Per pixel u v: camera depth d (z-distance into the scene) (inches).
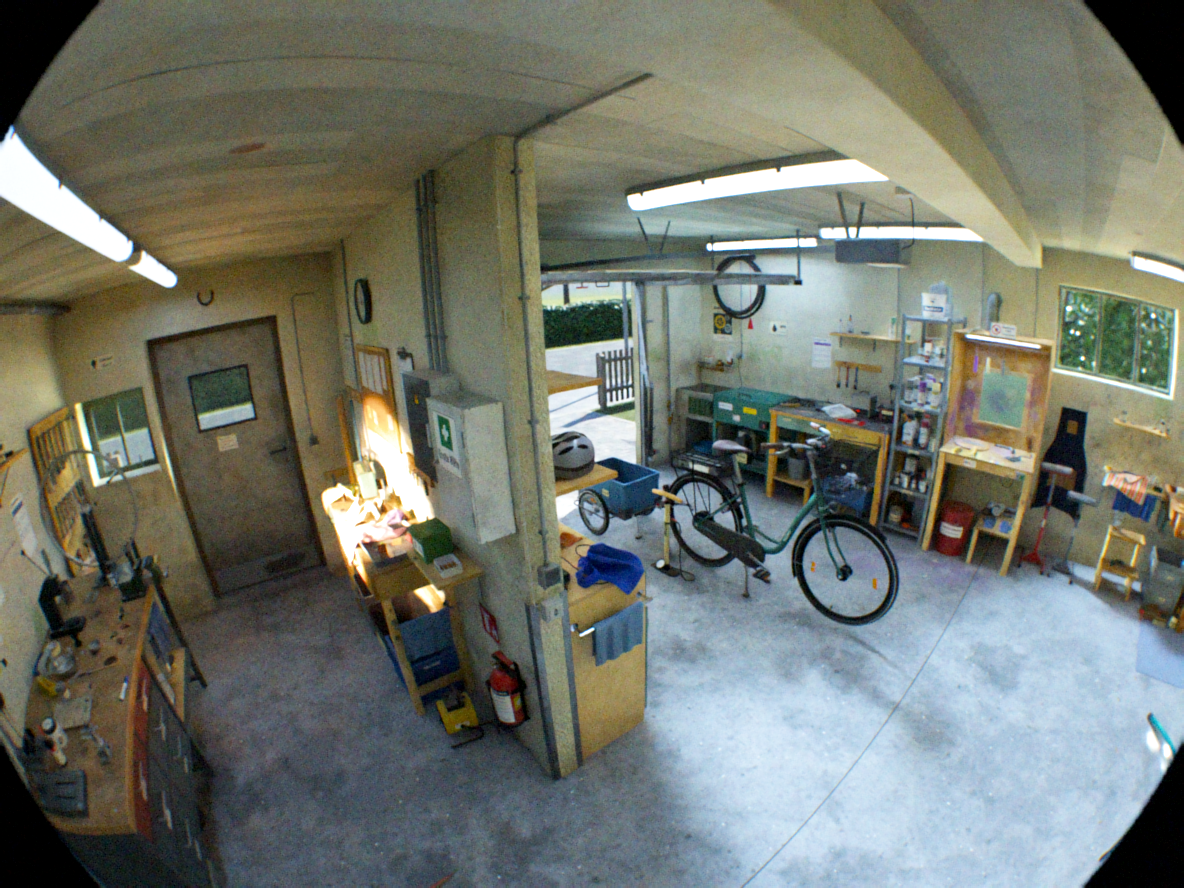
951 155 29.20
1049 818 44.30
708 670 101.83
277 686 95.37
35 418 65.62
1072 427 109.74
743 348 209.71
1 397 48.67
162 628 69.77
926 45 22.20
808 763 74.38
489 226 51.48
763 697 92.08
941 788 61.36
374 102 33.83
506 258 52.46
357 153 46.77
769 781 72.19
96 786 28.12
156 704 55.37
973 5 15.12
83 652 49.42
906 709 81.30
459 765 79.45
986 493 138.45
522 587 65.10
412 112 37.80
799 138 49.46
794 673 97.47
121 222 43.41
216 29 16.11
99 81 13.73
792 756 76.59
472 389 63.48
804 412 168.98
